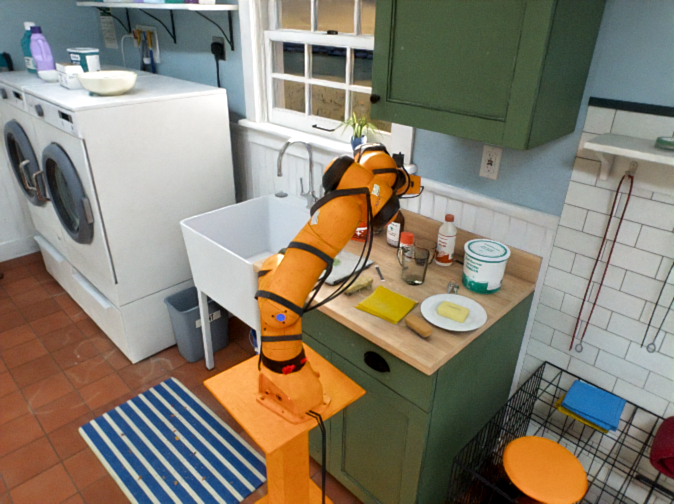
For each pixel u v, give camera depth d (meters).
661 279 1.400
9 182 3.509
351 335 1.522
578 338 1.643
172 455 2.097
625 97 1.318
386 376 1.462
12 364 2.614
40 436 2.185
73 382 2.498
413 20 1.343
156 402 2.373
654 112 1.276
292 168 2.460
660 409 1.522
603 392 1.541
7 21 3.186
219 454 2.105
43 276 3.451
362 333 1.439
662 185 1.306
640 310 1.469
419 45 1.355
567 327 1.659
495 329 1.541
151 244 2.441
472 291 1.619
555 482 1.250
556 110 1.289
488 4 1.183
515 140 1.237
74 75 2.324
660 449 1.306
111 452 2.106
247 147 2.686
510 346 1.718
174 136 2.331
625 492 1.669
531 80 1.161
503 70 1.209
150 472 2.020
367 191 1.160
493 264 1.547
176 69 2.962
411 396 1.409
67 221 2.516
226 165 2.599
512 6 1.145
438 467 1.607
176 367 2.612
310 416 1.285
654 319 1.449
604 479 1.748
